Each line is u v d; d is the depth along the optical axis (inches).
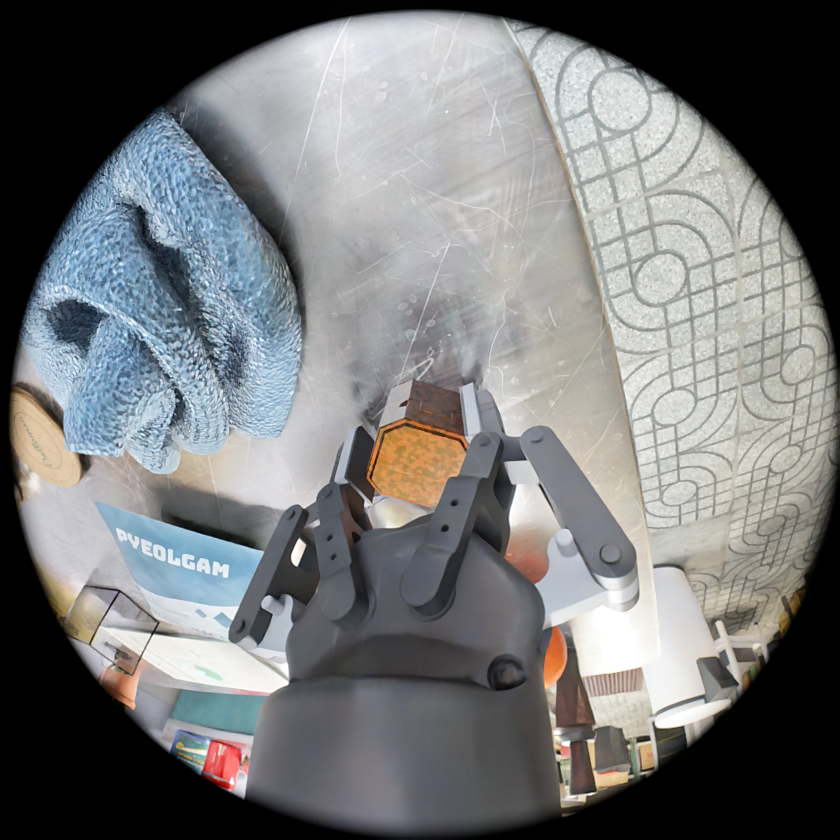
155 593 10.77
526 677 3.05
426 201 5.10
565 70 22.83
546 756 2.59
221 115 4.47
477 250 5.47
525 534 9.47
